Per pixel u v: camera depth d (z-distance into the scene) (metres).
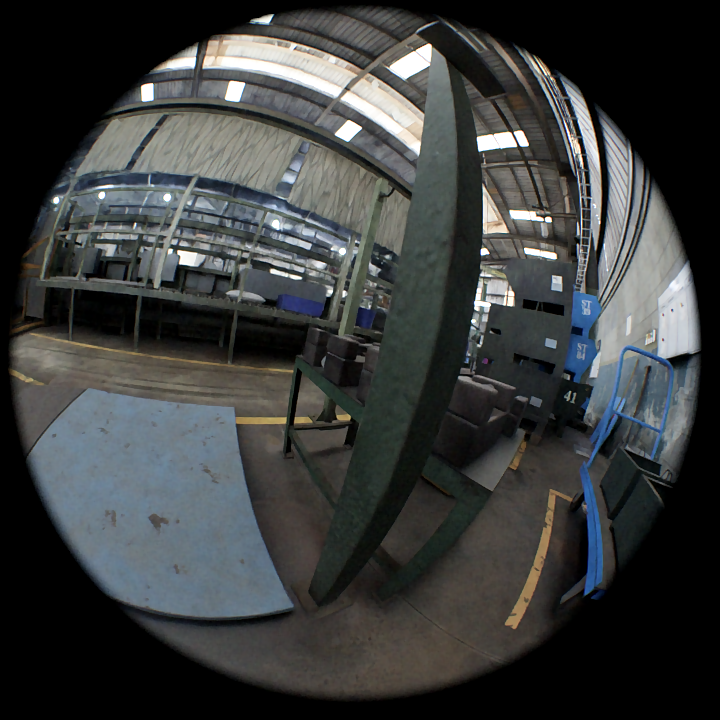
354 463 0.164
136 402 0.522
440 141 0.107
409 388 0.128
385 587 0.235
